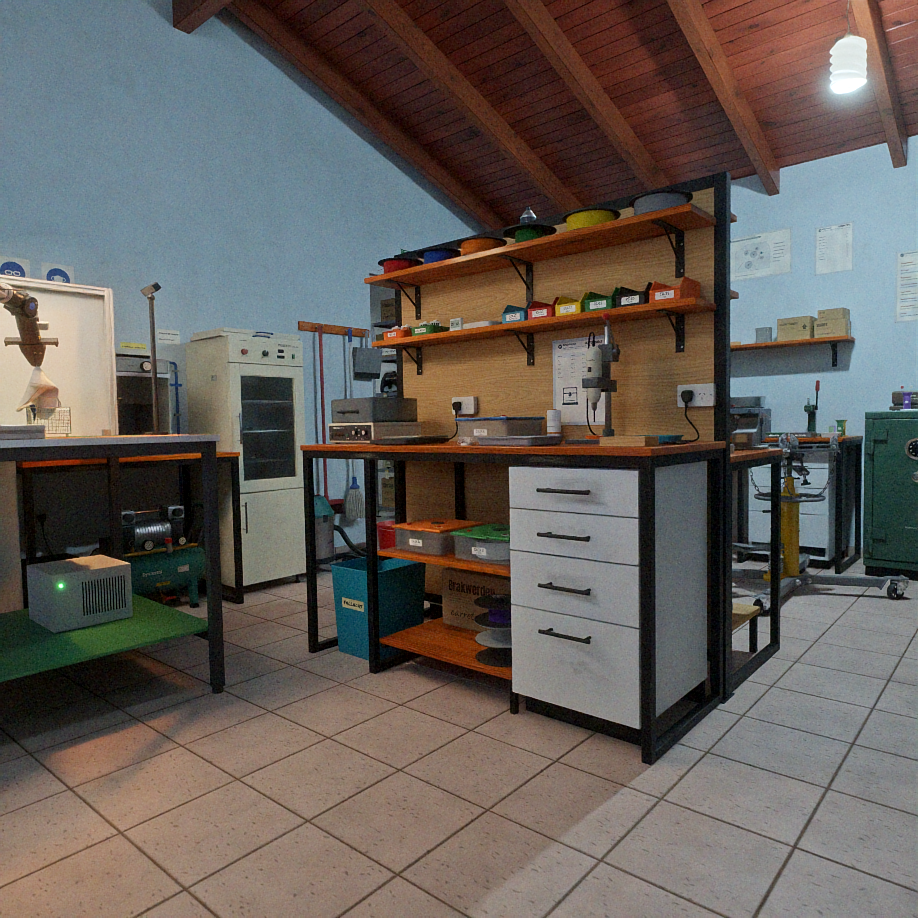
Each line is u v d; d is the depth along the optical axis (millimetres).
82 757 1914
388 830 1541
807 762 1809
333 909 1292
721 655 2194
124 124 3638
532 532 2035
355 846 1485
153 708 2243
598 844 1475
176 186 3862
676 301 2073
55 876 1403
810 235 4514
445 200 5597
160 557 3397
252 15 3969
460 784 1732
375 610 2513
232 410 3616
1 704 2300
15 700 2332
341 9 3974
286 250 4431
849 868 1381
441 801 1655
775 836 1491
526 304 2646
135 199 3689
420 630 2610
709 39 3615
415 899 1315
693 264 2212
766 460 2517
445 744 1955
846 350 4412
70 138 3438
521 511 2058
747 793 1665
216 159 4045
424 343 2885
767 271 4697
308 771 1812
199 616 3338
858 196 4323
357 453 2514
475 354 2825
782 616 3150
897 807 1593
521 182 5305
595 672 1919
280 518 3858
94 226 3533
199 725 2107
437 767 1820
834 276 4435
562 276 2534
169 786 1750
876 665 2505
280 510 3857
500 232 2707
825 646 2724
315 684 2425
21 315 2119
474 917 1264
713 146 4522
